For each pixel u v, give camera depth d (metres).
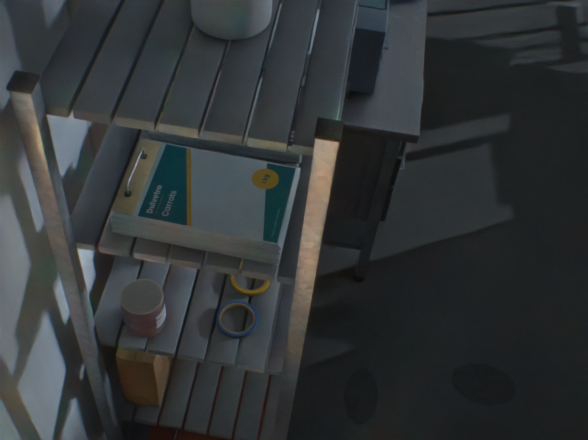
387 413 2.845
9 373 1.413
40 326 1.548
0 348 1.351
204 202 1.497
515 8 4.471
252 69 1.294
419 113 2.541
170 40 1.324
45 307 1.561
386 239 3.345
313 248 1.331
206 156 1.571
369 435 2.786
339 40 1.360
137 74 1.265
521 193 3.574
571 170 3.694
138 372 1.977
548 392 2.949
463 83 4.017
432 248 3.335
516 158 3.712
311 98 1.262
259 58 1.313
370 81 2.517
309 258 1.355
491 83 4.036
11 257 1.338
